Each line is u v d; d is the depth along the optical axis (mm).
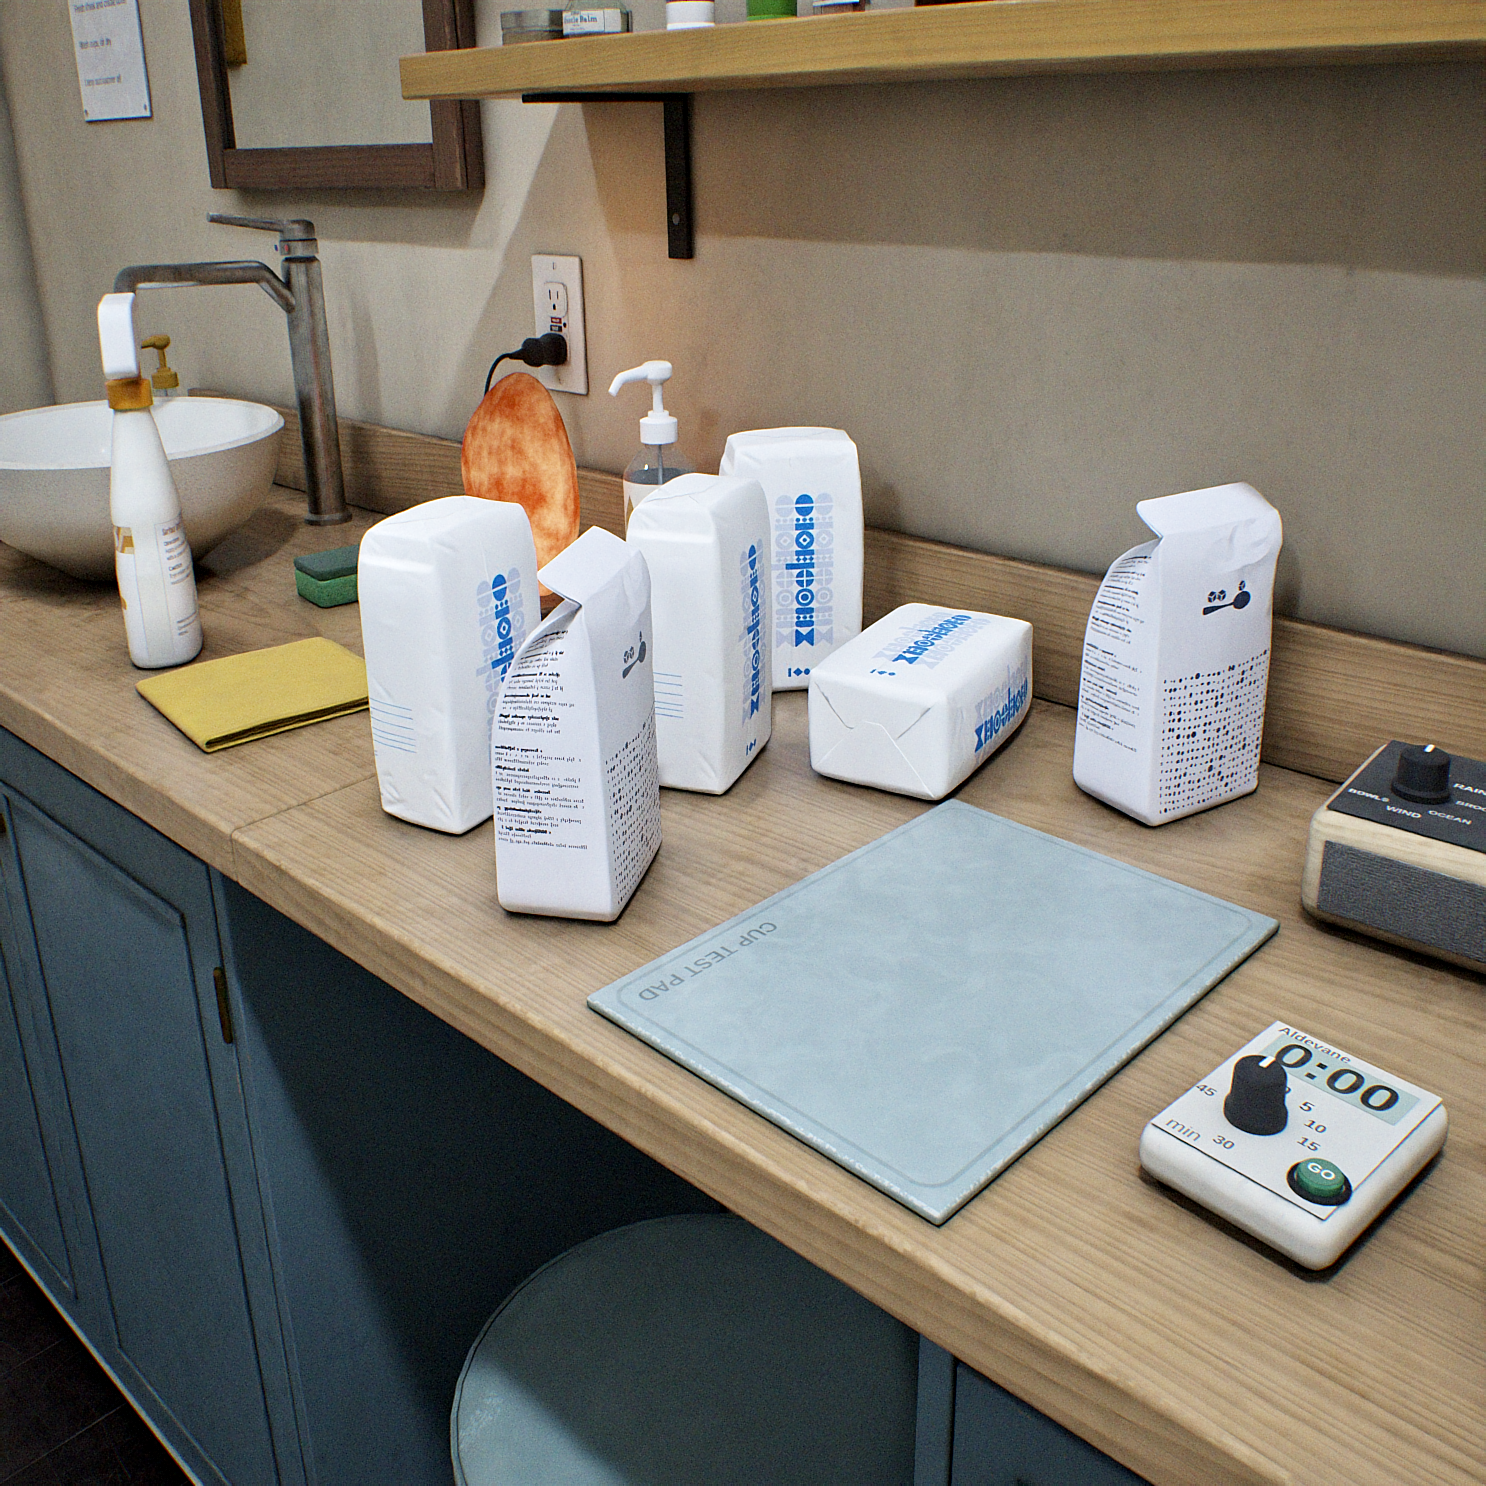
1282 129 842
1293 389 878
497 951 745
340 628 1243
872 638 952
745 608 898
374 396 1599
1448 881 681
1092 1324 502
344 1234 1124
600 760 728
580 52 974
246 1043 1020
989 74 879
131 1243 1349
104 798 1097
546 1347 1023
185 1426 1381
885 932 740
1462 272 792
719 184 1164
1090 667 862
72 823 1162
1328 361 858
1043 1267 528
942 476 1082
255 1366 1174
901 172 1039
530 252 1351
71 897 1212
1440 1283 513
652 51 927
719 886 803
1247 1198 526
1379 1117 557
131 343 1088
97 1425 1620
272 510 1649
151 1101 1199
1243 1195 527
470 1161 1210
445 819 863
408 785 867
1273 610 923
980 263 1012
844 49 823
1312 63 763
